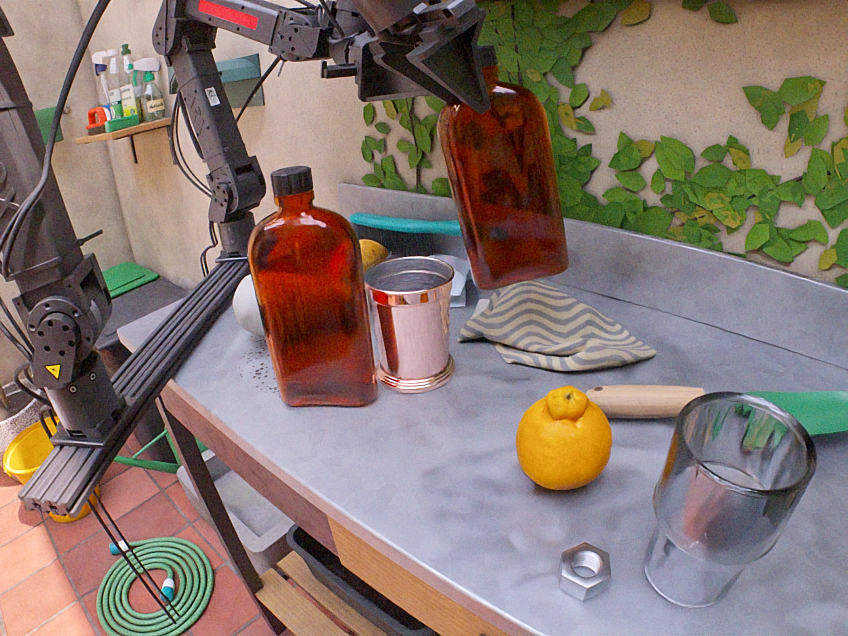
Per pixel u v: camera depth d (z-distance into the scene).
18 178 0.277
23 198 0.285
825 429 0.352
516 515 0.336
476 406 0.446
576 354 0.473
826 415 0.368
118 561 1.164
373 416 0.441
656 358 0.493
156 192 1.469
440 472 0.378
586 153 0.572
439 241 0.768
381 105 0.745
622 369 0.481
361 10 0.320
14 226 0.282
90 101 1.537
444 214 0.739
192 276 1.524
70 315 0.332
